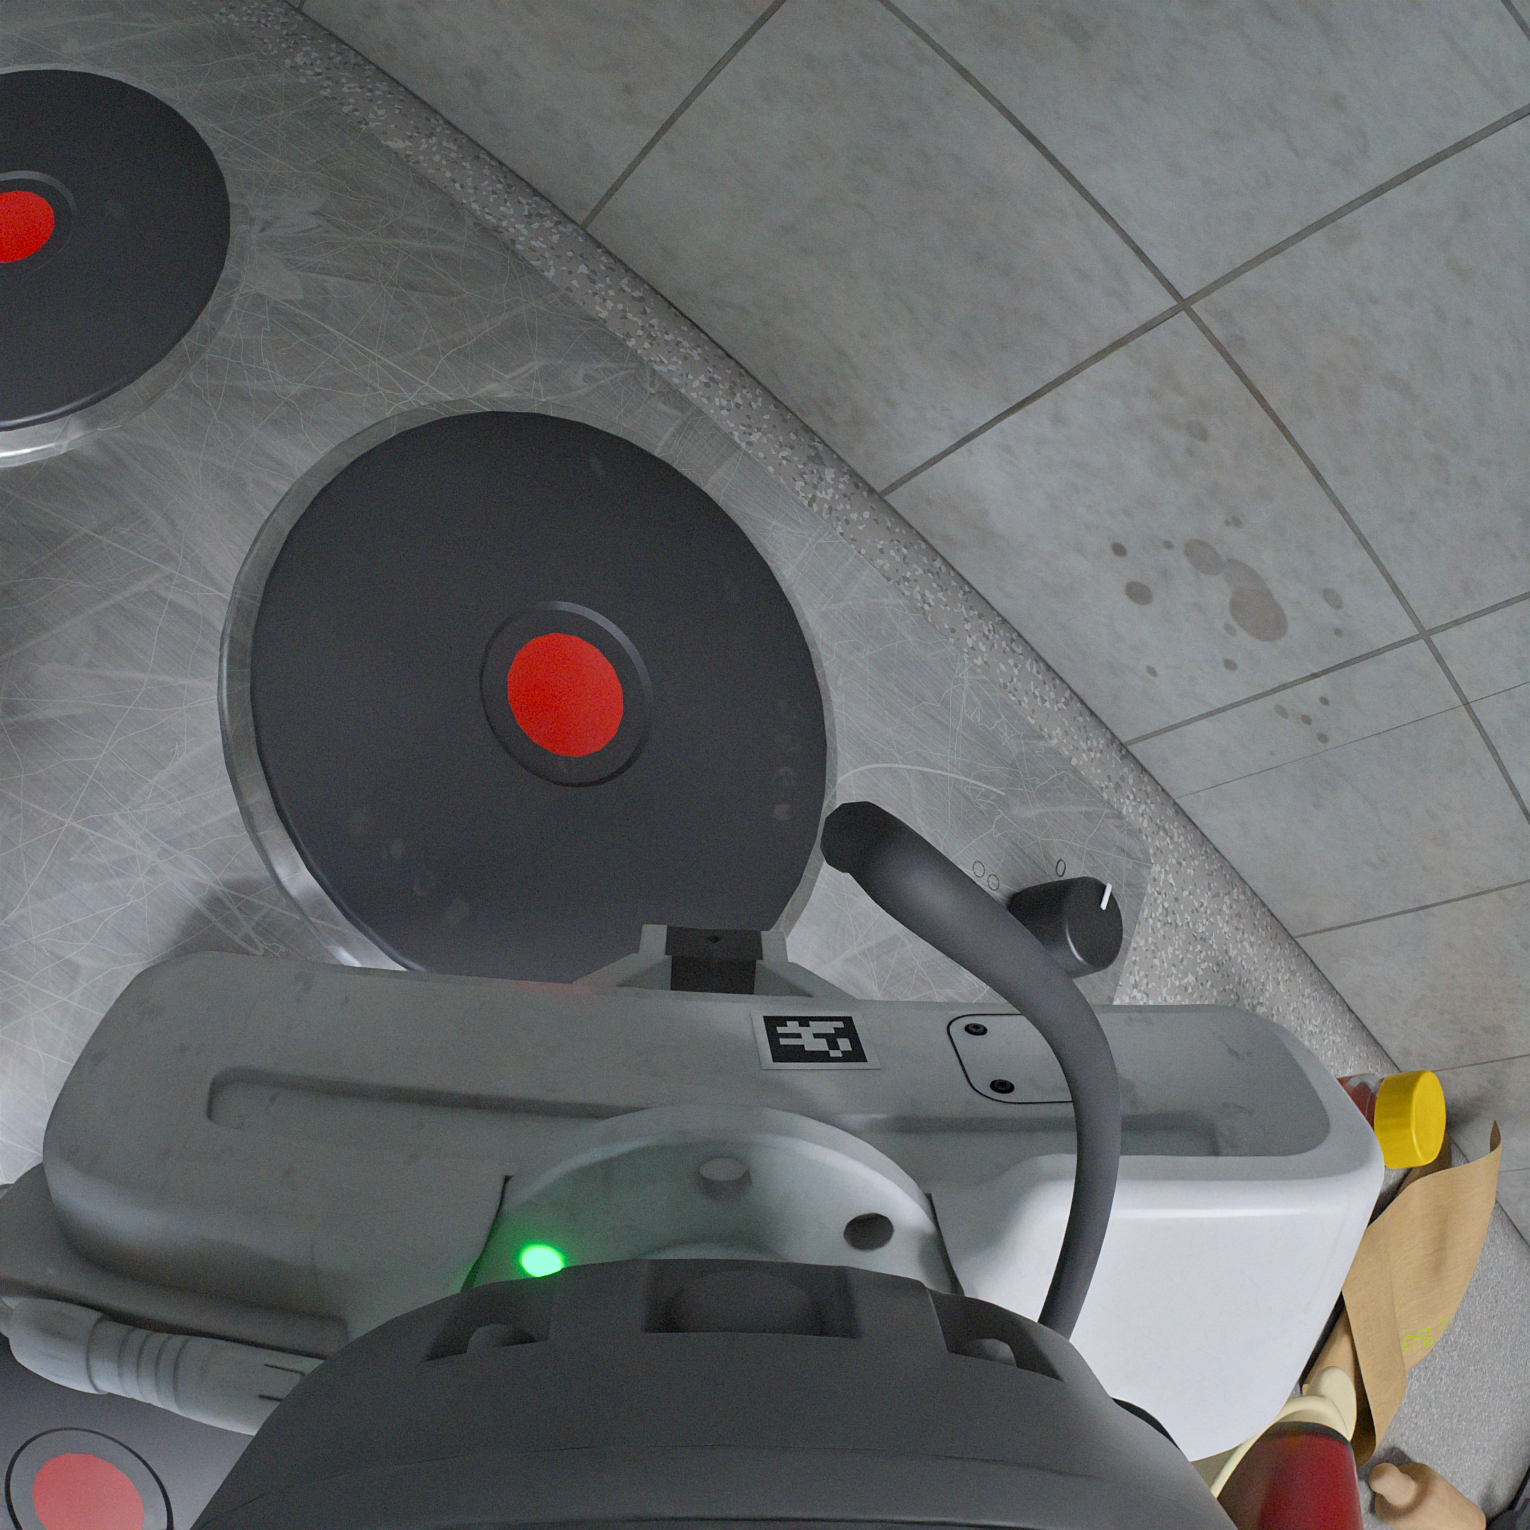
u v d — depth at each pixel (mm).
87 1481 200
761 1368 69
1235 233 288
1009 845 420
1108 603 426
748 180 346
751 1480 58
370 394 321
